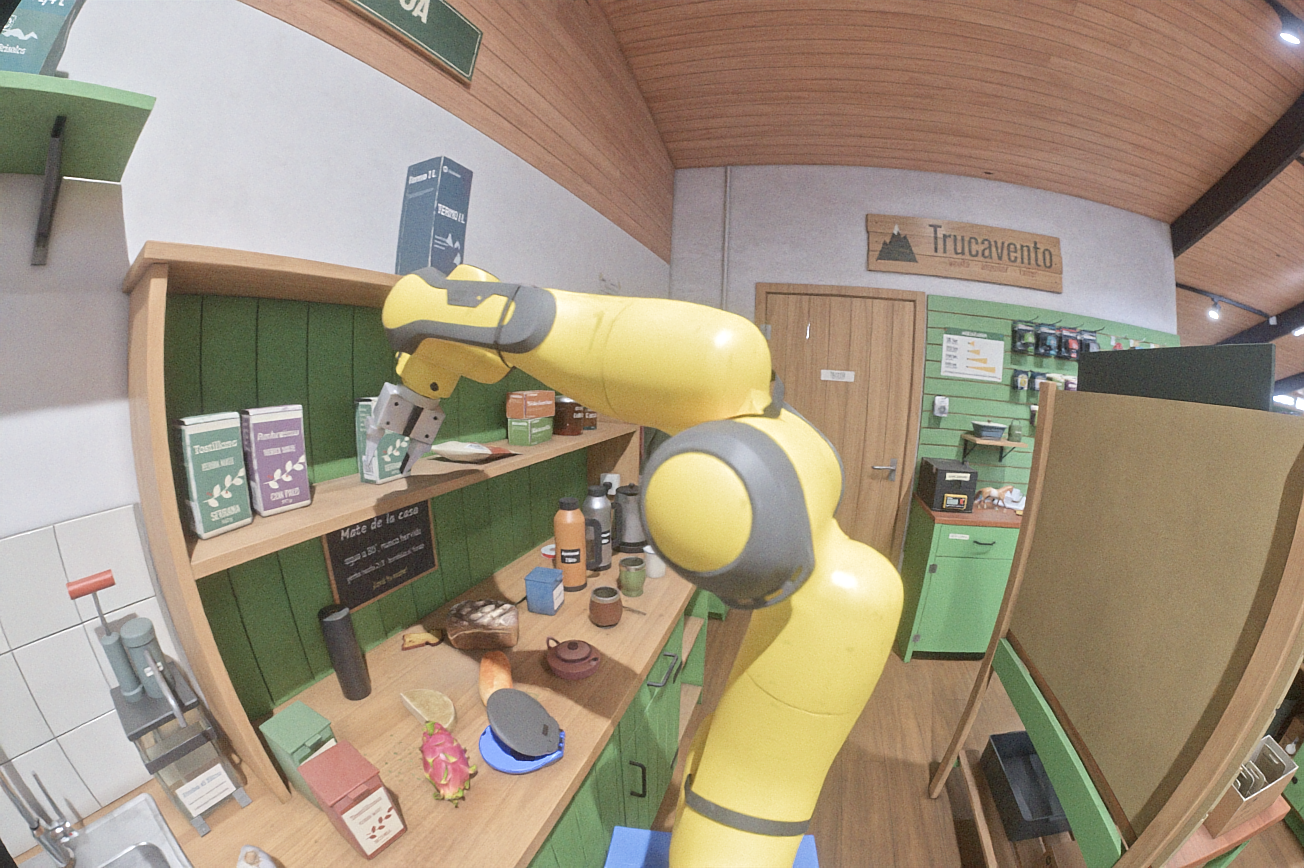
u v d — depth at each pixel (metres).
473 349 0.459
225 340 0.470
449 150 0.904
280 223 0.537
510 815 0.472
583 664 0.834
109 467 0.284
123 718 0.187
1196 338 2.908
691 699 1.764
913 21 1.253
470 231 1.049
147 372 0.250
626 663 0.894
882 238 2.356
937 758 1.414
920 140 1.990
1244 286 1.799
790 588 0.249
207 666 0.307
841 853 1.037
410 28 0.634
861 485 2.609
